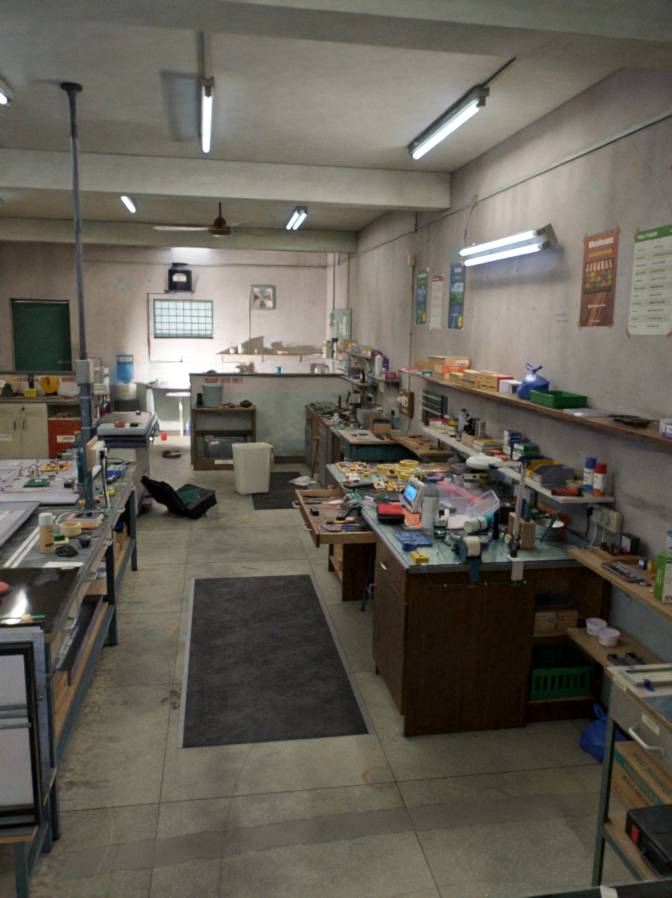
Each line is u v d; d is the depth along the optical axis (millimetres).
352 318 9148
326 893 2292
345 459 7265
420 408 6168
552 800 2764
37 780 2110
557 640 3603
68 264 10525
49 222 8209
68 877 2337
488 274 4612
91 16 2070
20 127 4268
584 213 3413
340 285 9986
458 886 2331
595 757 3023
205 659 3852
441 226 5549
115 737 3122
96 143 4623
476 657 3156
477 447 4216
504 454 4113
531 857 2465
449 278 5374
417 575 3039
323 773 2901
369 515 3816
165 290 10433
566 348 3601
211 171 5021
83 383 3686
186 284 10515
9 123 4184
